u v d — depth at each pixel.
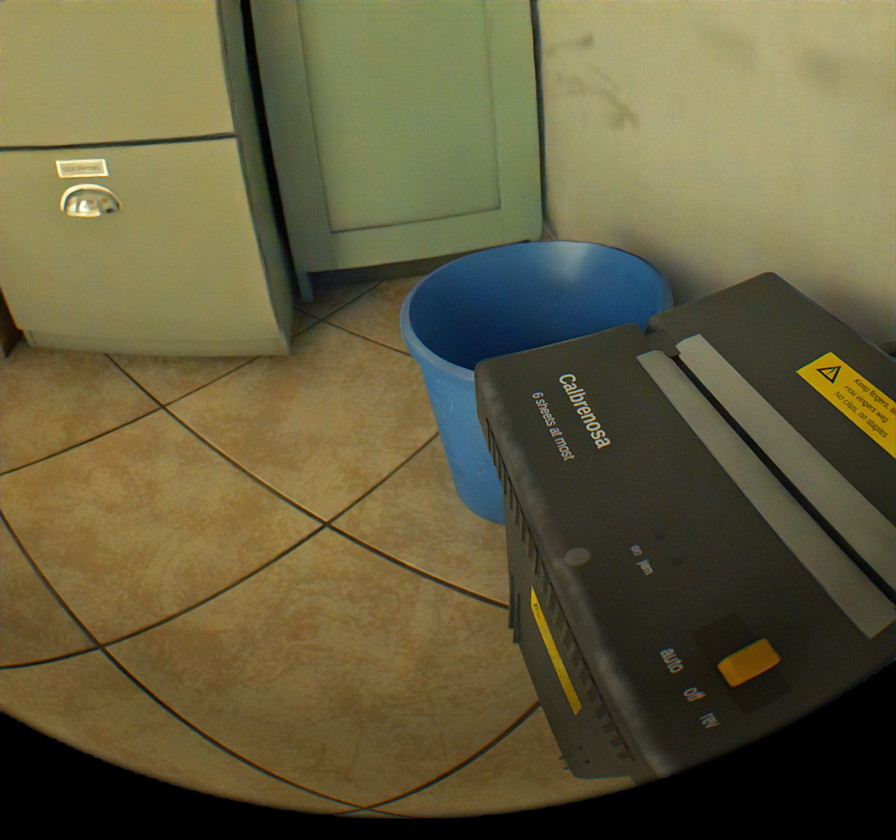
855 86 0.310
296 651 0.265
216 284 0.771
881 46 0.284
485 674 0.230
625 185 0.691
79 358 0.754
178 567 0.365
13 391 0.626
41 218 0.733
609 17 0.707
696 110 0.523
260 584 0.358
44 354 0.746
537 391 0.258
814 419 0.175
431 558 0.403
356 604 0.338
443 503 0.489
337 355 0.810
